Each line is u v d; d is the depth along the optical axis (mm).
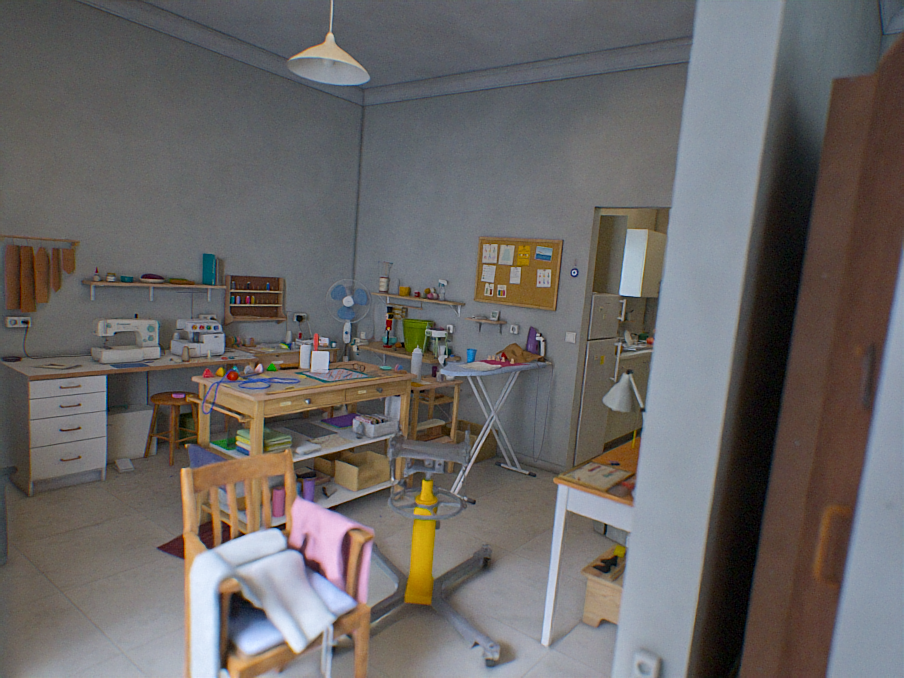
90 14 3894
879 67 1422
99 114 4020
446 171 5249
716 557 1799
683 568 1681
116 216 4197
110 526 3245
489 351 5079
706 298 1603
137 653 2263
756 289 1694
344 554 2047
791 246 2041
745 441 1896
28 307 3790
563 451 4703
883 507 1161
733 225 1552
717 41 1550
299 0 3826
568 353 4628
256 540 1954
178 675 2166
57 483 3667
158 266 4479
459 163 5158
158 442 4670
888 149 1271
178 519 3395
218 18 4241
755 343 1794
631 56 4159
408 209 5543
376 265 5835
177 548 3048
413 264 5543
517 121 4786
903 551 1157
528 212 4772
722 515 1779
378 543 3311
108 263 4200
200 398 3255
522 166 4782
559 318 4658
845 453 1291
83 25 3872
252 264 5106
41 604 2512
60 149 3871
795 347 1660
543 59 4503
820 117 2125
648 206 4186
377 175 5759
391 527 3525
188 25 4328
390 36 4304
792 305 2242
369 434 3681
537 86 4660
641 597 1761
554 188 4621
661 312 1678
